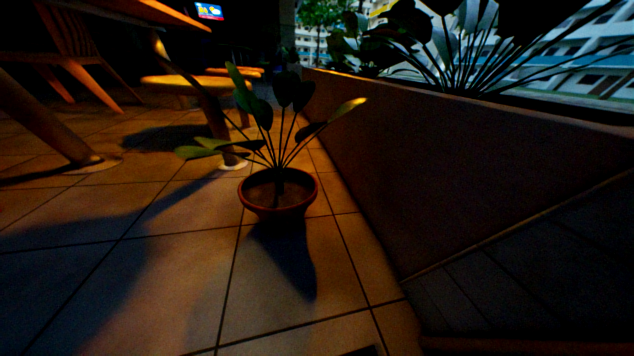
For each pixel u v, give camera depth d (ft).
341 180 2.579
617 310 0.454
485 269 0.754
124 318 1.081
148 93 6.529
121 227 1.621
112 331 1.028
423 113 1.074
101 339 0.996
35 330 1.006
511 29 1.017
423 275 1.111
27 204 1.759
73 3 2.294
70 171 2.223
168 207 1.872
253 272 1.373
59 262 1.324
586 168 0.516
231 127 4.125
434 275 1.026
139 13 2.887
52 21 3.130
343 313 1.192
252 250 1.530
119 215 1.734
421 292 1.141
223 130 2.218
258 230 1.713
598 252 0.474
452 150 0.913
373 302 1.263
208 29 4.403
